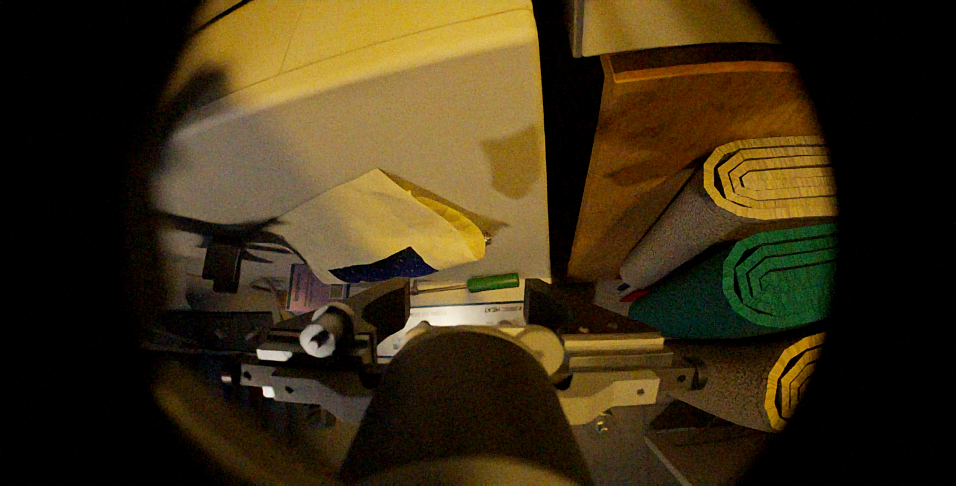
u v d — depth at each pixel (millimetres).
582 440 749
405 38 142
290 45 172
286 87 153
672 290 298
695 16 127
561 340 121
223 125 169
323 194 258
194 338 899
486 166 228
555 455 50
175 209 275
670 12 127
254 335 819
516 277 590
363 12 164
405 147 202
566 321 149
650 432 717
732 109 188
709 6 121
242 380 106
